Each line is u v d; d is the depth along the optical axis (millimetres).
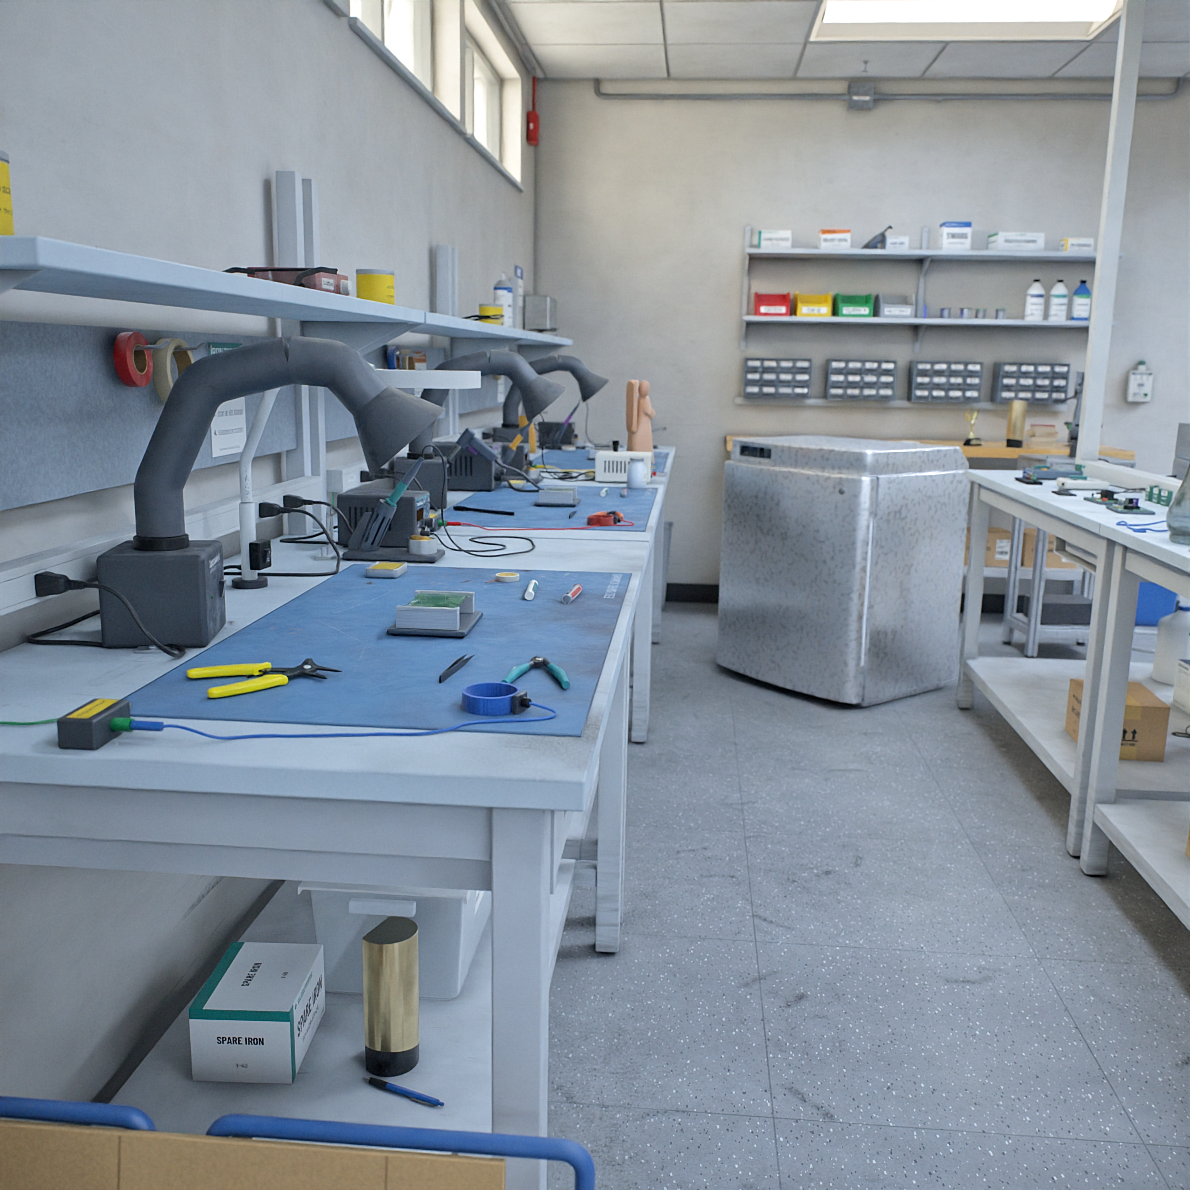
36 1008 1545
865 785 3533
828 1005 2312
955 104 5594
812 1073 2089
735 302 5872
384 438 1435
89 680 1299
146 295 1419
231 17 2062
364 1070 1745
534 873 1070
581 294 5932
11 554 1452
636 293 5907
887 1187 1801
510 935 1085
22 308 1456
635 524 2619
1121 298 5704
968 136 5618
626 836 3120
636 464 3349
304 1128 966
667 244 5845
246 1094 1683
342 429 2646
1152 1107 2009
